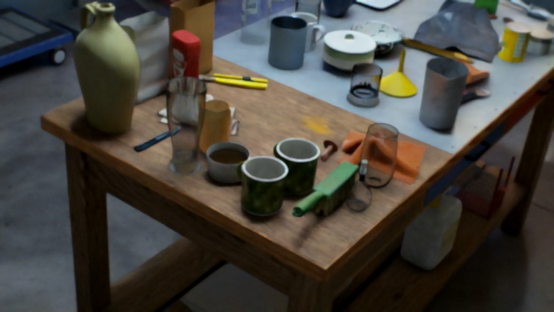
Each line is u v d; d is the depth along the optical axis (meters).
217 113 1.694
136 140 1.781
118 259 2.696
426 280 2.395
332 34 2.178
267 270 1.637
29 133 3.335
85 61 1.705
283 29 2.090
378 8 2.588
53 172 3.105
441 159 1.819
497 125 2.051
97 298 2.136
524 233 3.016
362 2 2.598
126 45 1.700
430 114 1.926
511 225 2.993
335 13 2.492
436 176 1.790
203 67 2.077
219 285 2.245
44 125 1.847
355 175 1.732
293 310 1.621
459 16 2.462
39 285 2.555
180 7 2.000
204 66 2.079
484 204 2.762
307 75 2.135
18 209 2.886
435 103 1.904
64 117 1.841
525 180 2.881
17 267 2.620
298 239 1.522
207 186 1.649
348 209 1.621
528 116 3.840
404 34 2.433
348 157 1.785
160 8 4.621
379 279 2.381
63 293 2.533
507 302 2.671
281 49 2.121
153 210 1.801
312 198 1.531
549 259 2.891
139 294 2.240
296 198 1.639
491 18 2.595
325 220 1.582
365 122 1.939
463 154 1.899
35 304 2.481
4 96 3.586
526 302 2.679
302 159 1.697
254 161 1.601
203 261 2.385
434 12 2.614
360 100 1.994
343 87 2.091
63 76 3.798
